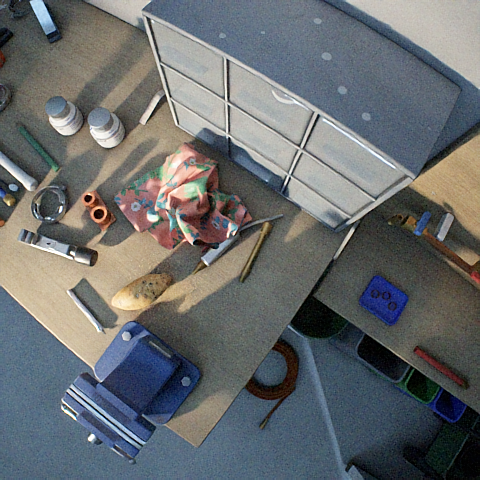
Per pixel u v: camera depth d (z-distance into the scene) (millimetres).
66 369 1427
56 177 649
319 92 356
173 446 1369
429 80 364
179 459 1358
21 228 627
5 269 611
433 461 1082
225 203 589
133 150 661
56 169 644
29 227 628
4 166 633
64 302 601
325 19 378
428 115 354
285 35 372
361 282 725
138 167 654
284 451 1370
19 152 659
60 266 614
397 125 350
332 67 363
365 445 1374
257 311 603
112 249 622
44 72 700
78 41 717
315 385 1430
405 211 671
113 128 620
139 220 618
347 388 1427
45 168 652
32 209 619
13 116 677
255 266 619
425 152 344
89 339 588
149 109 665
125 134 668
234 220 594
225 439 1379
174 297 606
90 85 692
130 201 626
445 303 716
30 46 716
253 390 1387
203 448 1370
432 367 688
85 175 650
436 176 516
